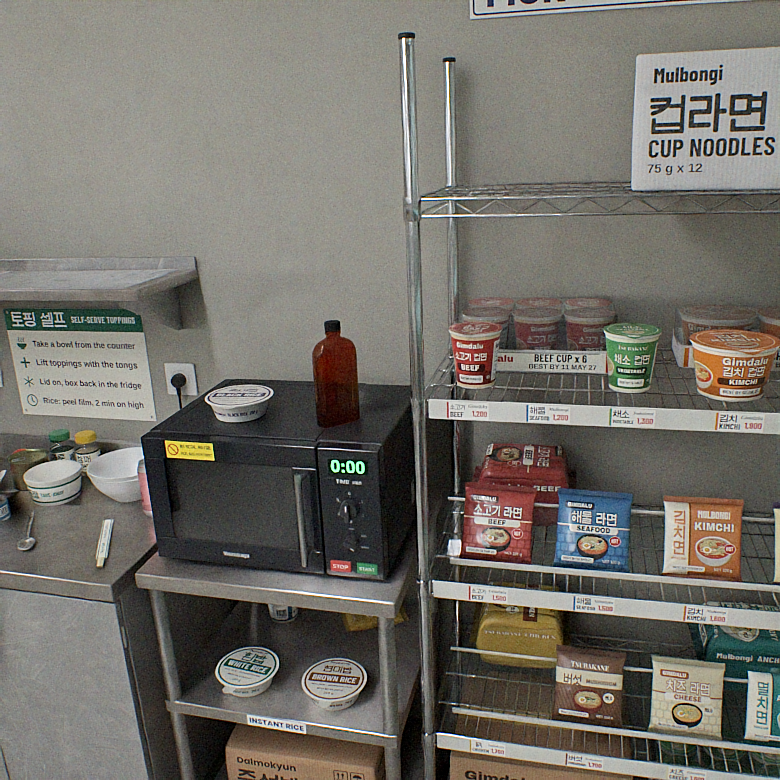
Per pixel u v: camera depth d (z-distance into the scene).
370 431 1.505
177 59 1.764
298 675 1.763
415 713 2.179
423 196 1.357
